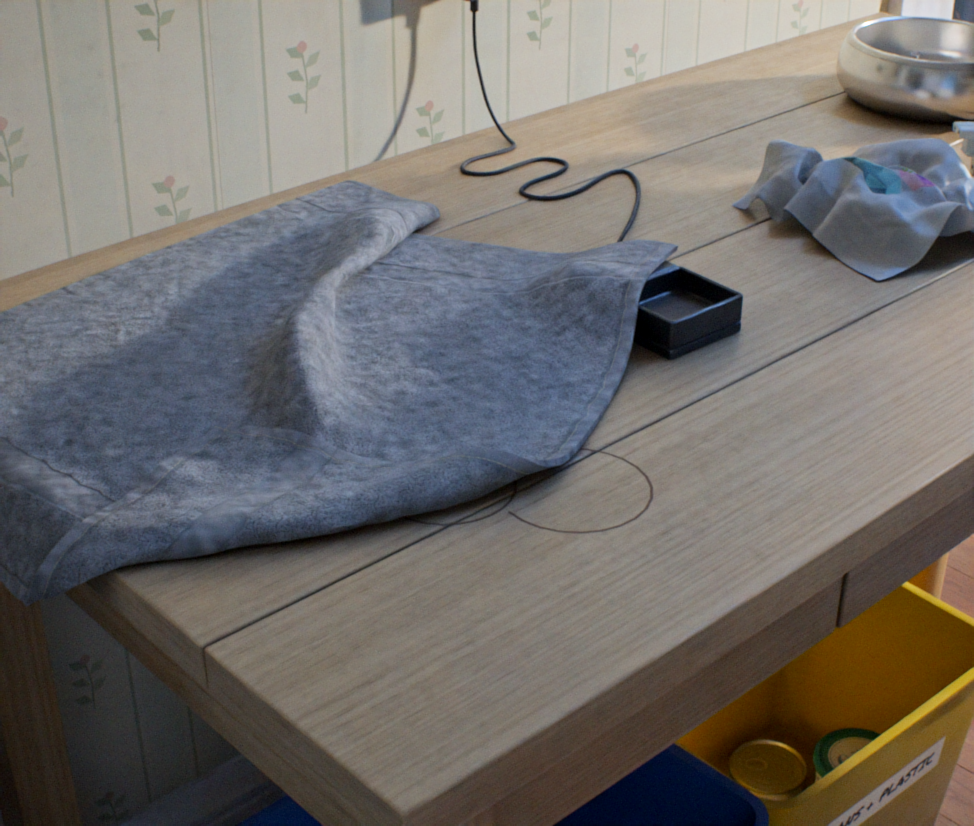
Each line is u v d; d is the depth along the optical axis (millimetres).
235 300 1048
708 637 749
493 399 928
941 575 1736
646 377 961
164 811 1436
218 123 1199
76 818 1228
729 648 767
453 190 1233
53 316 1028
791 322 1028
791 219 1183
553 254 1111
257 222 1166
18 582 834
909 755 1472
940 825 1655
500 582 774
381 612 752
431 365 966
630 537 808
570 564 787
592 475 862
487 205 1206
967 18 2453
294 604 758
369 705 692
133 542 783
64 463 863
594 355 970
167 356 977
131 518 802
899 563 966
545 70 1425
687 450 885
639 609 754
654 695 734
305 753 682
